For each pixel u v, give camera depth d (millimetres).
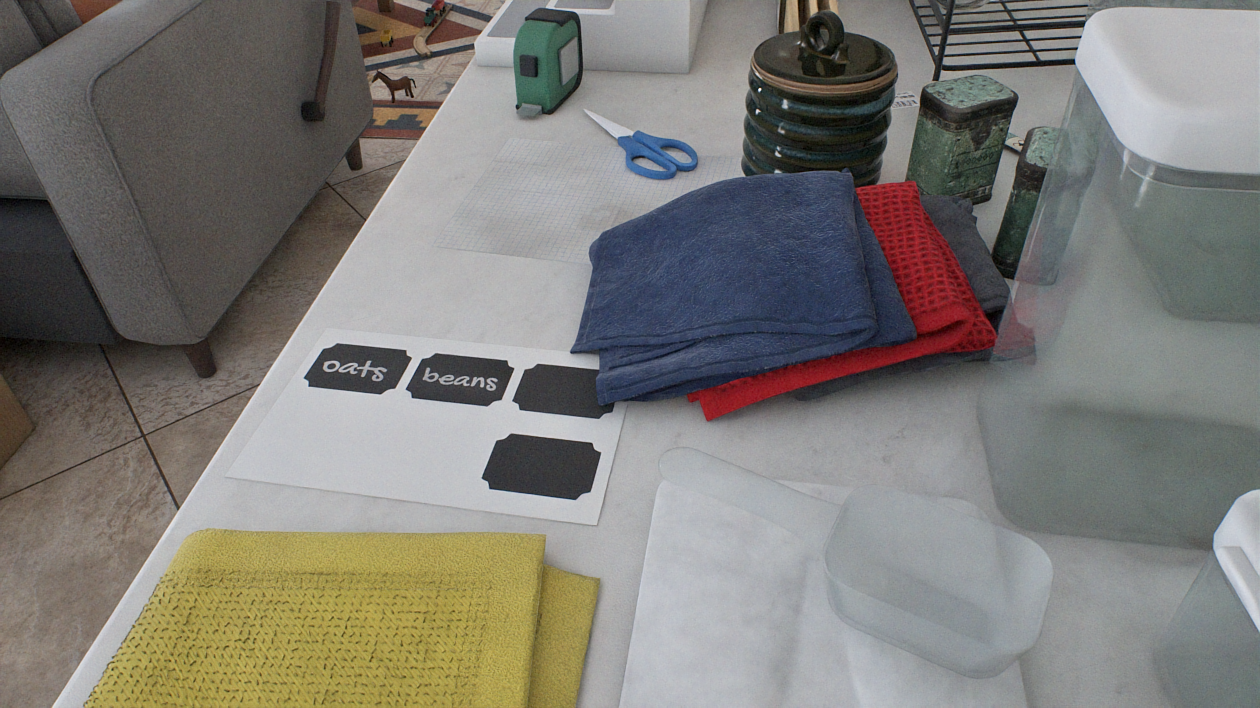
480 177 696
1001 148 618
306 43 1816
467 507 439
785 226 515
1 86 1248
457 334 546
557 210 654
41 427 1557
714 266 510
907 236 517
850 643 367
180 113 1420
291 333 1739
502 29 870
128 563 1324
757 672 359
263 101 1660
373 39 2921
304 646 370
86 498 1426
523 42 751
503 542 405
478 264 604
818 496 428
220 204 1549
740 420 481
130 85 1304
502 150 729
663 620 379
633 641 372
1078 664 365
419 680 357
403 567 398
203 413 1571
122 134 1296
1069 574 399
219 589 393
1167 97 288
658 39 818
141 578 414
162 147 1382
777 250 502
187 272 1471
